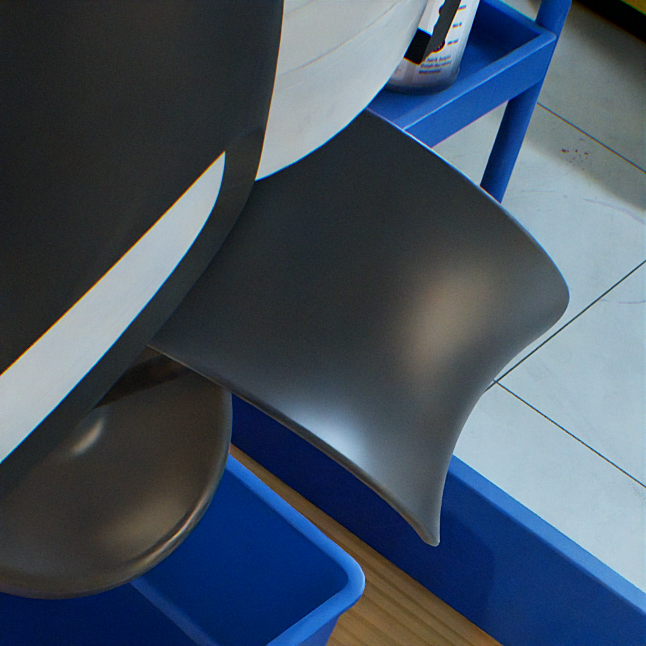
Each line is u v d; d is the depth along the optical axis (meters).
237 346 0.369
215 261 0.376
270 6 0.141
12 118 0.124
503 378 2.465
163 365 0.503
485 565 0.997
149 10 0.129
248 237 0.378
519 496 2.329
